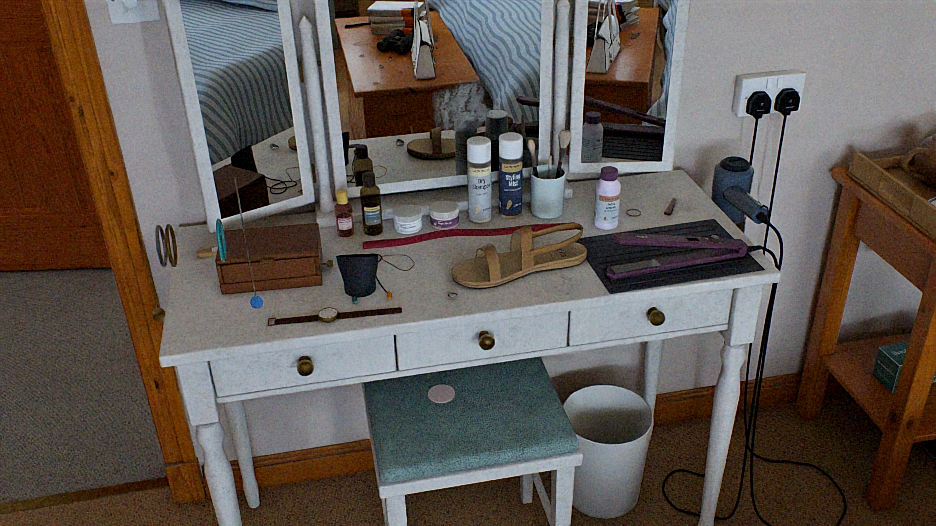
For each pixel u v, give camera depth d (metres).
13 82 2.814
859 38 1.966
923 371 1.928
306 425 2.206
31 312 2.957
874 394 2.176
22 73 2.799
